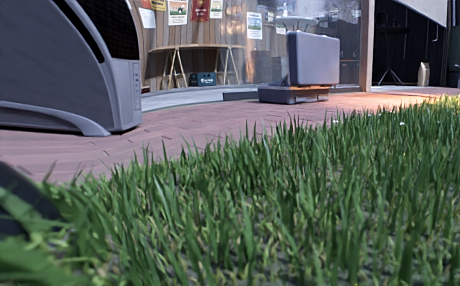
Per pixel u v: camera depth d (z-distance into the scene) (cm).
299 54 161.6
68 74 81.5
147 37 418.8
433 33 596.6
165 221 32.8
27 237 28.2
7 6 77.3
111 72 80.8
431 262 25.7
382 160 52.4
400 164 47.4
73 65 80.5
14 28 78.7
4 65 81.9
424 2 448.0
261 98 188.3
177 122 107.6
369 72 336.2
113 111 85.1
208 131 89.6
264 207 34.6
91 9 77.9
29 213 27.3
